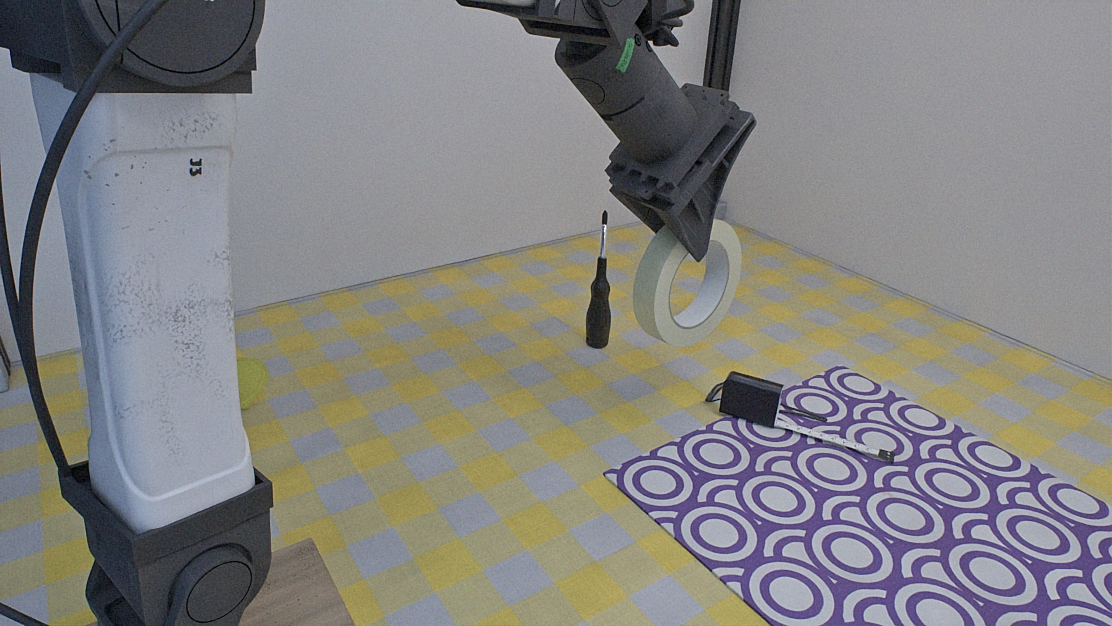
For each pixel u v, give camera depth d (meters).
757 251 1.061
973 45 0.805
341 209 0.875
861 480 0.613
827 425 0.681
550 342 0.811
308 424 0.666
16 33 0.256
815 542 0.549
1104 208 0.738
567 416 0.688
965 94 0.825
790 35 0.998
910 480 0.615
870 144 0.937
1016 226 0.813
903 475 0.620
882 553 0.541
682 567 0.527
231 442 0.341
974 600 0.504
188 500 0.328
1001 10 0.773
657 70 0.498
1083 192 0.750
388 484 0.597
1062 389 0.753
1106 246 0.745
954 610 0.496
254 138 0.788
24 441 0.634
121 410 0.304
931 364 0.790
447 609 0.489
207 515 0.335
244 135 0.781
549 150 1.008
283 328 0.823
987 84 0.803
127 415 0.305
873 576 0.521
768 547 0.543
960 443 0.662
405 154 0.892
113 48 0.225
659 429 0.673
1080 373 0.782
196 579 0.334
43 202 0.238
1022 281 0.821
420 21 0.837
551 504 0.582
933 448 0.654
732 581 0.513
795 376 0.761
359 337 0.809
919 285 0.927
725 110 0.532
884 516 0.575
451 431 0.662
